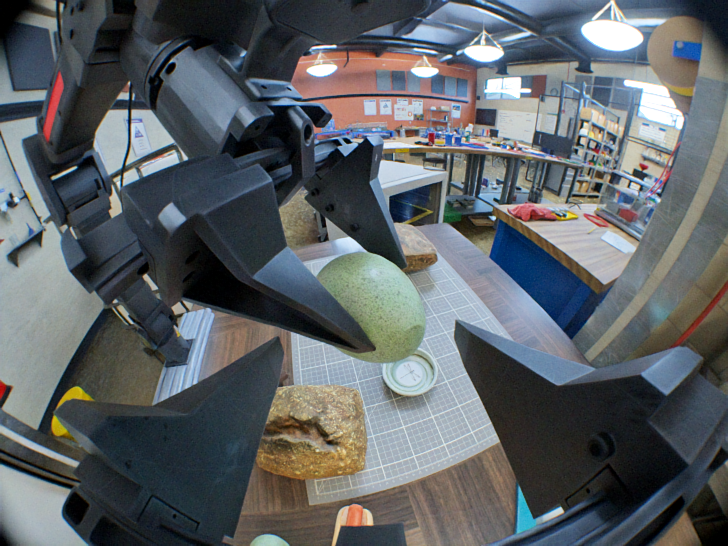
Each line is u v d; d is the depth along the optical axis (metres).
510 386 0.055
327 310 0.074
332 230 1.199
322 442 0.231
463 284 0.540
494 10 1.776
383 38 3.939
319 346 0.431
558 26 1.556
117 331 1.394
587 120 2.562
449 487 0.222
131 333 1.377
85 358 1.120
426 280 0.562
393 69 6.607
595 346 0.402
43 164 0.077
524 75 4.893
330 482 0.241
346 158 0.114
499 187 2.949
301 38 0.051
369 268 0.106
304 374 0.384
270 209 0.052
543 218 0.788
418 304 0.101
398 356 0.096
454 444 0.268
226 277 0.083
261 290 0.059
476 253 0.649
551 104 4.553
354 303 0.097
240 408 0.061
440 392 0.338
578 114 2.266
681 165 0.123
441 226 0.799
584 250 0.586
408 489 0.229
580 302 0.563
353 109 7.520
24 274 0.605
